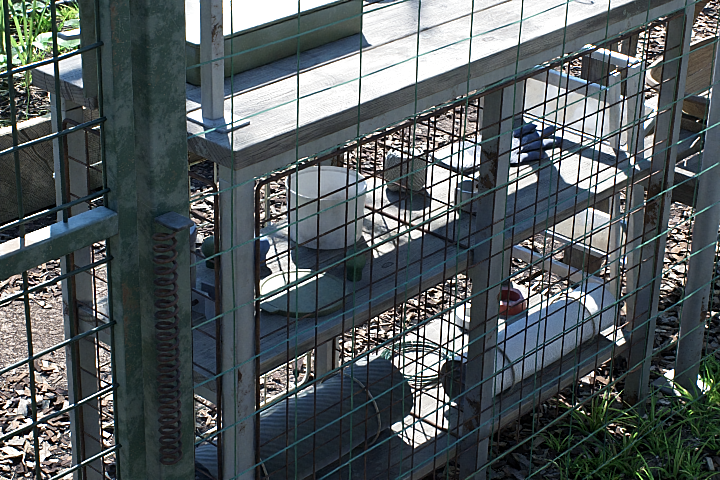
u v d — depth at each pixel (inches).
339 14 84.06
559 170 92.87
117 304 65.51
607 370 117.32
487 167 88.77
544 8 90.40
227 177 73.44
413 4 90.41
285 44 81.74
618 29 93.08
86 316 85.04
